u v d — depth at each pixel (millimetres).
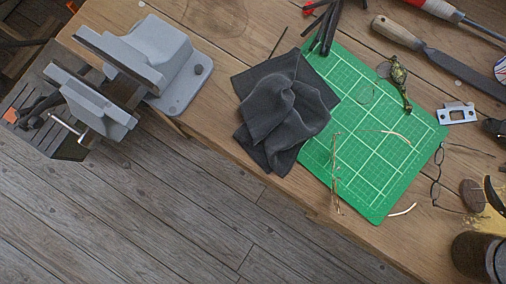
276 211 1376
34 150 1414
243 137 527
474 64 565
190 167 1408
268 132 512
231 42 568
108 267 1327
